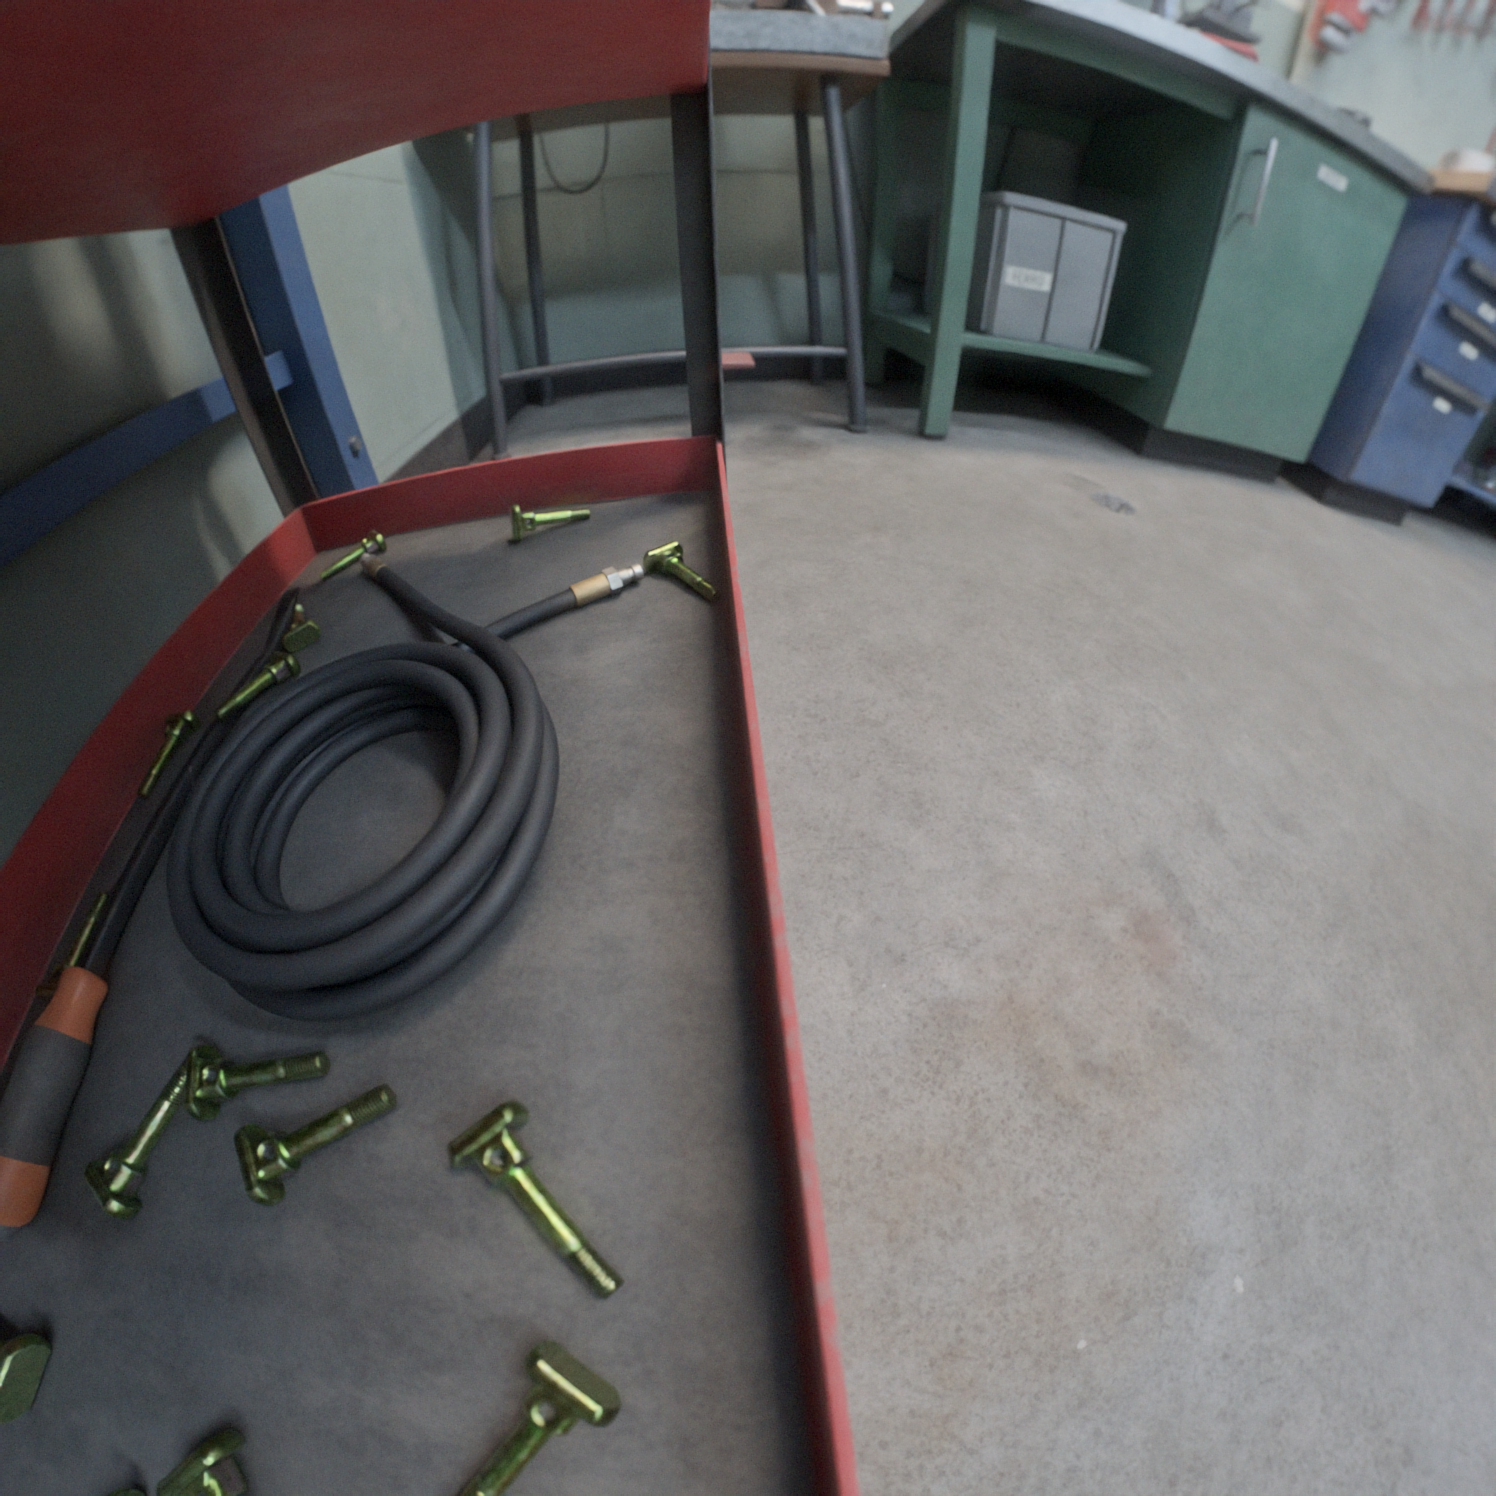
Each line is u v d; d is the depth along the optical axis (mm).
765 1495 81
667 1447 91
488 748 210
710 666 318
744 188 991
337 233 473
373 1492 68
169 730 276
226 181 178
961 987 320
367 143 212
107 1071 141
